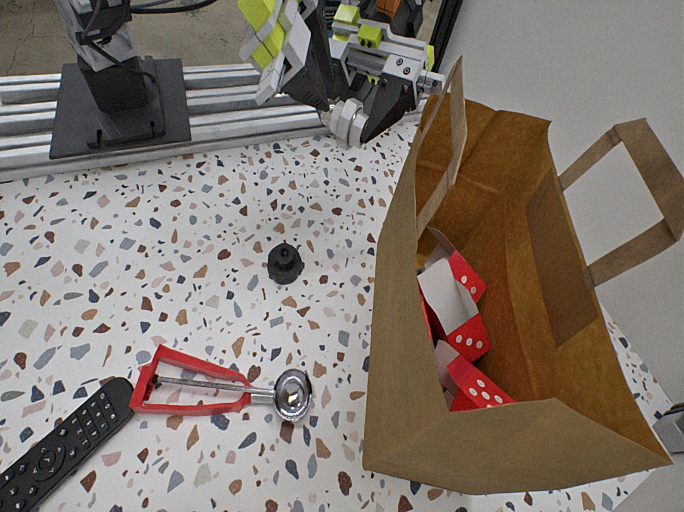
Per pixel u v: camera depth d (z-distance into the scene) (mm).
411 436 240
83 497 342
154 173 571
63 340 412
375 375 422
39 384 384
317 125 692
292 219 577
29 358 395
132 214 522
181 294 471
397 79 335
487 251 466
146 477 359
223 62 2034
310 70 277
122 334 429
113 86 524
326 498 381
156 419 388
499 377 379
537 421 216
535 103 669
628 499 437
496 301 407
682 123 464
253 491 371
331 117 358
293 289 508
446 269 425
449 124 395
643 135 249
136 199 537
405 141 751
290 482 382
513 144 404
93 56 493
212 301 474
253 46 243
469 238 539
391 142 740
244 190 589
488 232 476
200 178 584
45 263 457
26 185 512
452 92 240
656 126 492
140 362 416
